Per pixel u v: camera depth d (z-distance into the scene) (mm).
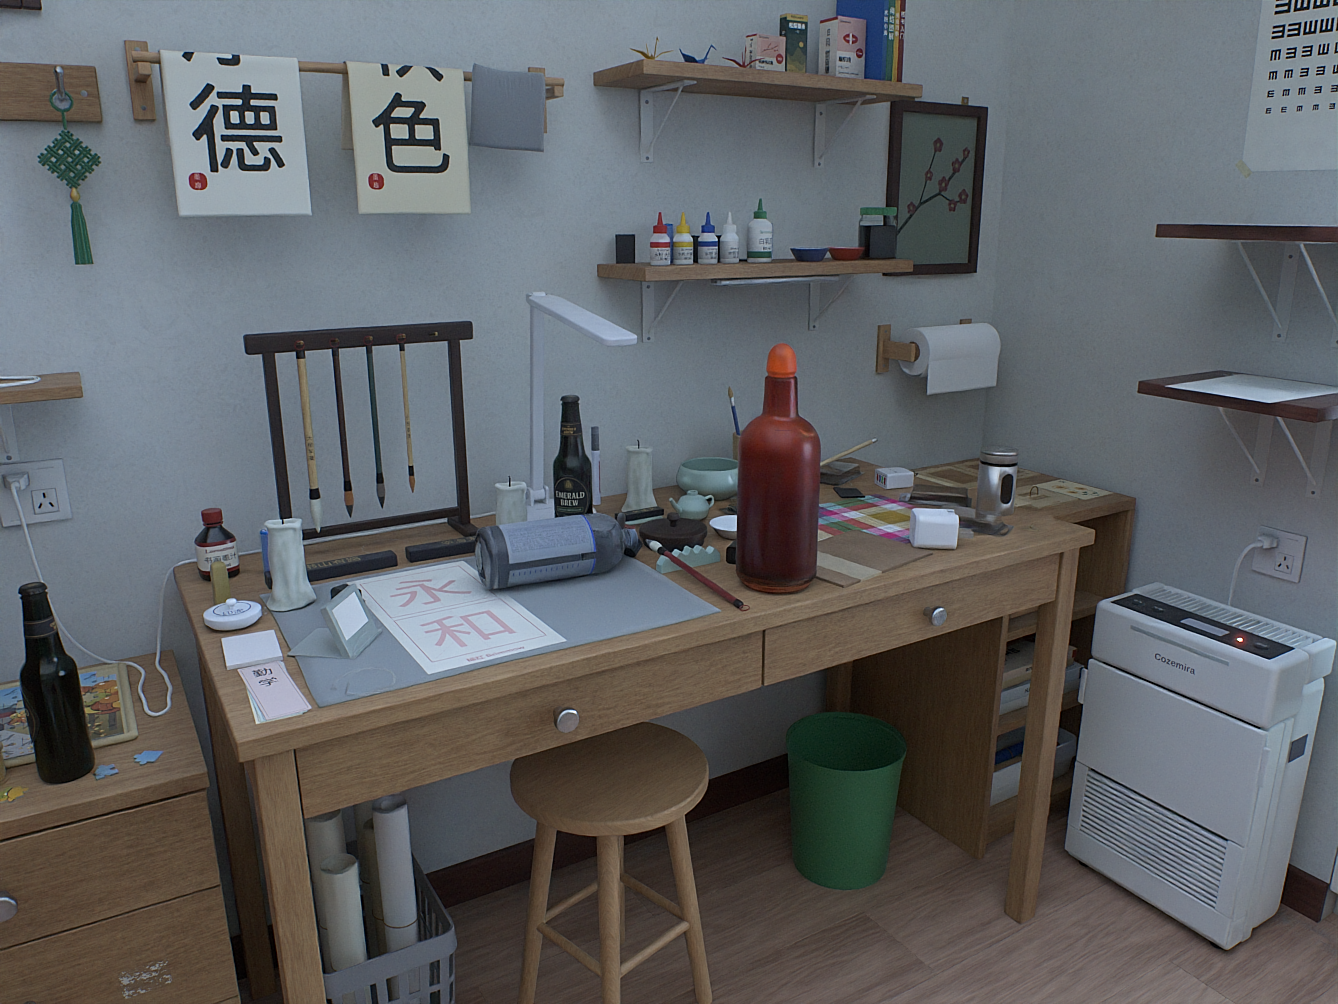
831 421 2081
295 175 1355
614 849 1425
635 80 1577
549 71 1599
